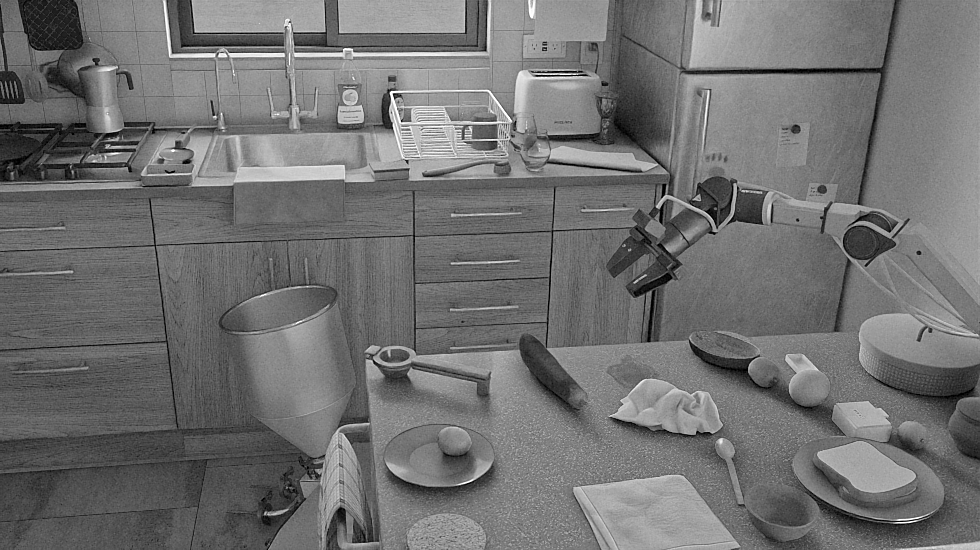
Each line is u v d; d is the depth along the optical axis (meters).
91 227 2.553
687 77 2.585
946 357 1.584
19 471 2.871
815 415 1.528
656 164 2.792
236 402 2.826
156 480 2.850
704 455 1.417
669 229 1.642
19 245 2.541
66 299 2.620
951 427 1.435
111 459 2.907
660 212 2.826
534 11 2.892
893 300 2.699
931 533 1.262
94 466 2.904
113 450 2.896
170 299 2.668
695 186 2.648
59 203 2.514
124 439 2.887
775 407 1.548
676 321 2.878
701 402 1.476
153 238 2.592
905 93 2.601
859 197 2.851
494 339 2.882
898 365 1.586
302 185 2.550
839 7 2.573
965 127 2.361
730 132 2.665
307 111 3.094
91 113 2.782
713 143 2.670
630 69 3.048
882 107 2.712
